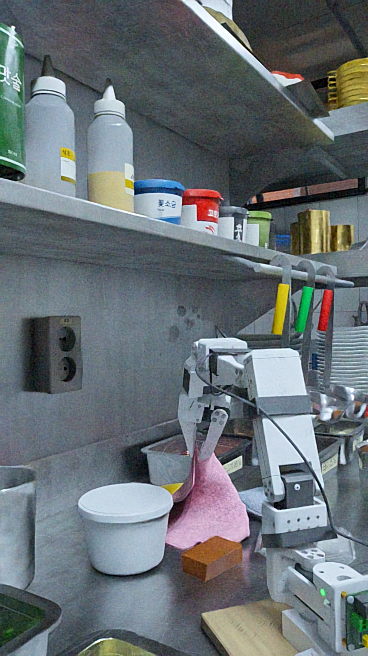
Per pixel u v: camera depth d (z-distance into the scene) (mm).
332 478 984
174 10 699
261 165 1305
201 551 630
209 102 994
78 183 899
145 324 1053
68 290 876
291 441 459
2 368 763
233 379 556
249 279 1305
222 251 781
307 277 936
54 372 799
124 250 751
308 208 3592
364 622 390
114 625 517
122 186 685
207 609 542
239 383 544
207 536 709
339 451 1067
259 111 1041
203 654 469
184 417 697
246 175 1328
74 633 504
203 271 1080
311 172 1668
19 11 695
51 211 488
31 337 809
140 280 1041
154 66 851
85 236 626
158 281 1092
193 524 739
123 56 817
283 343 842
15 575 576
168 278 1123
